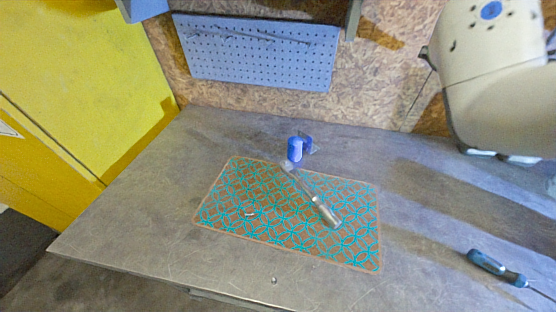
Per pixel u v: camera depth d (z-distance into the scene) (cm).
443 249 47.9
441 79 30.6
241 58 67.3
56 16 46.1
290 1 55.4
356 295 41.4
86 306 112.1
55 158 52.3
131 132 69.6
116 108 63.1
